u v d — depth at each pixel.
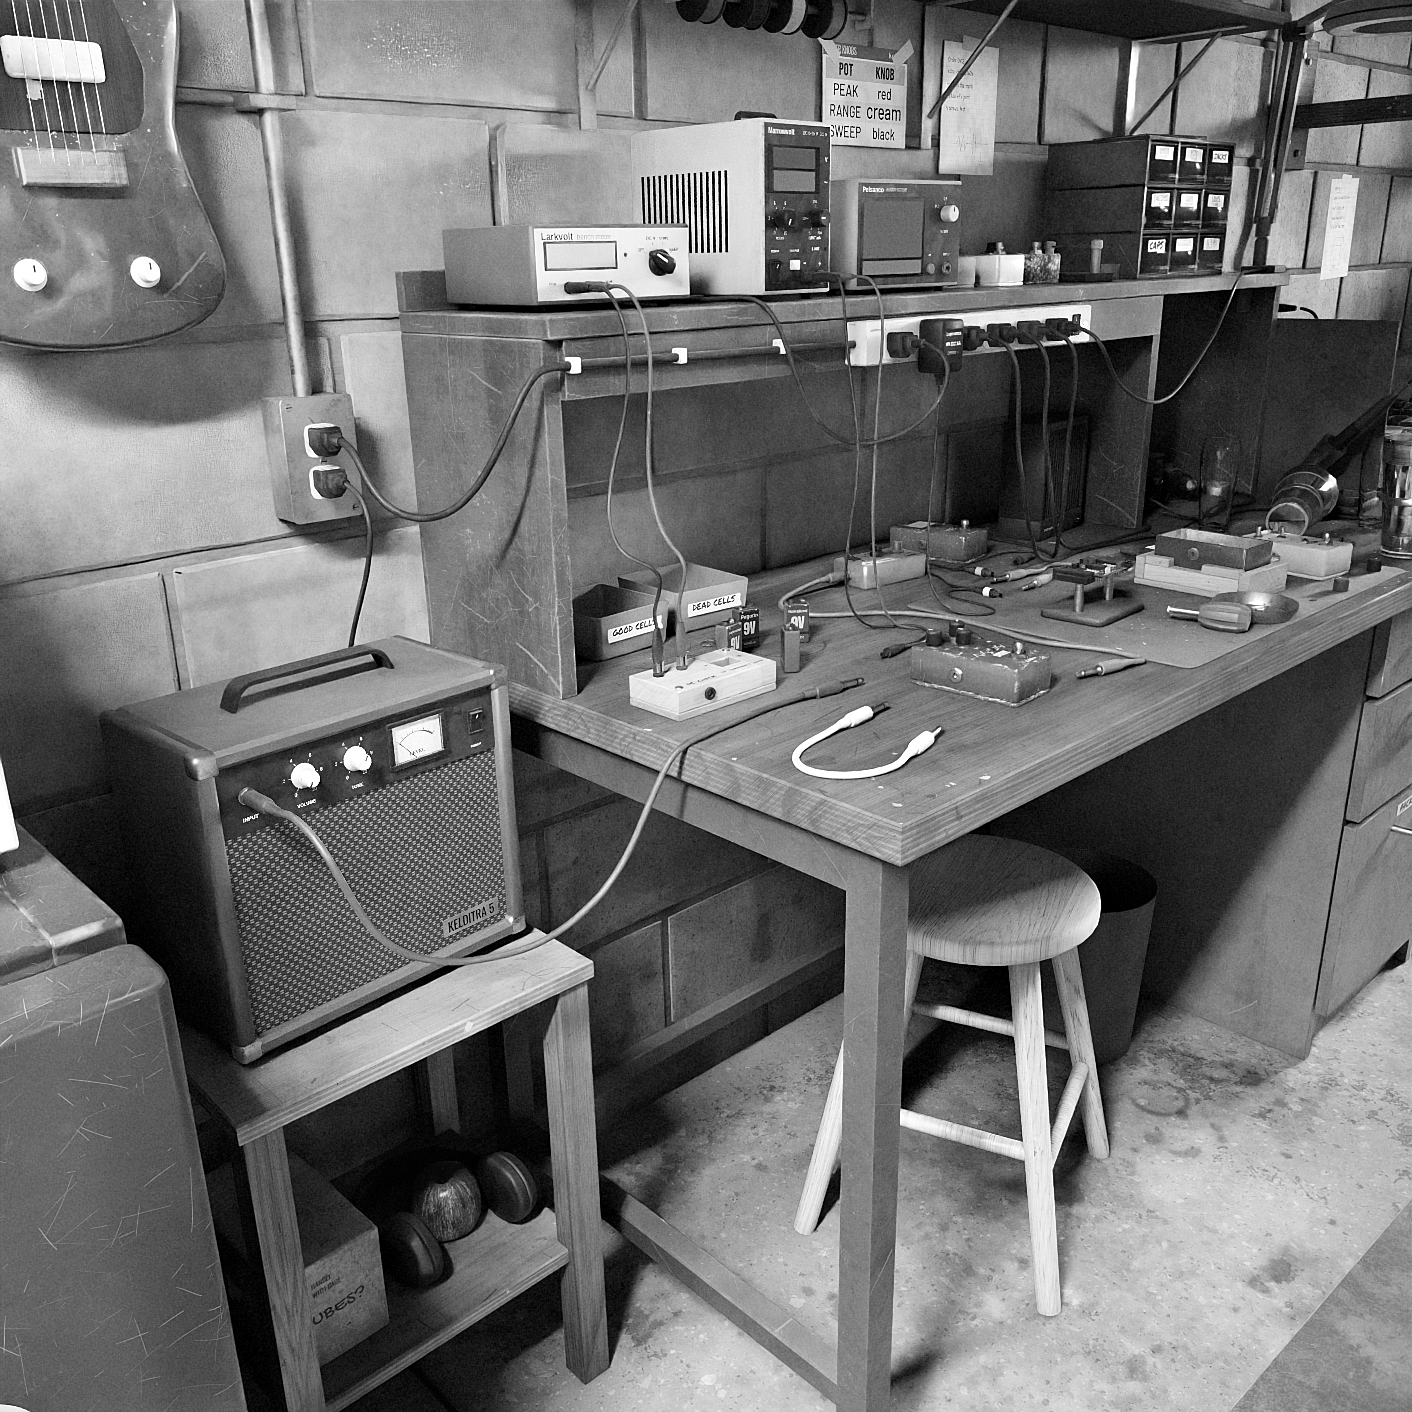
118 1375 0.683
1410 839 1.985
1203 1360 1.428
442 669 1.197
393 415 1.342
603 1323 1.409
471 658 1.228
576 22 1.372
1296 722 1.823
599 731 1.227
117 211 1.043
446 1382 1.422
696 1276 1.367
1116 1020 1.921
